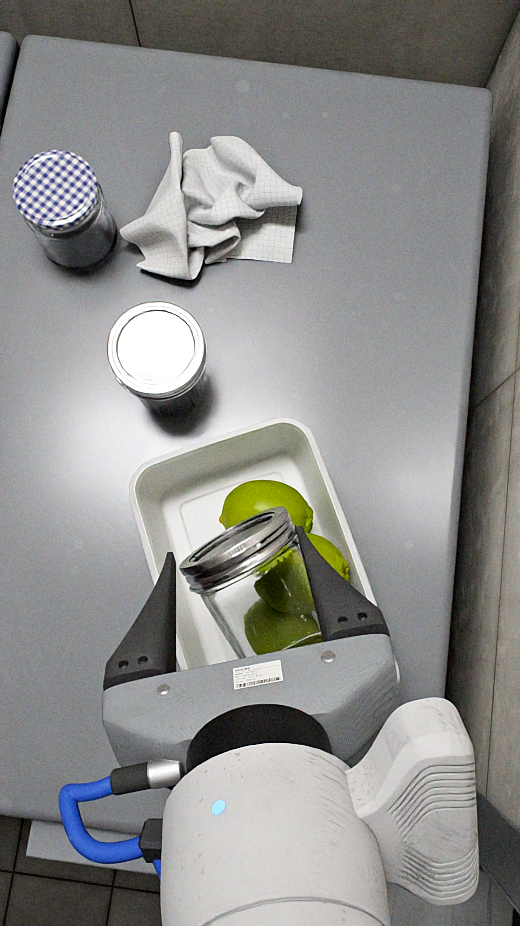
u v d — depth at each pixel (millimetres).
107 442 604
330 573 360
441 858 248
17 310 625
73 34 814
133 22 785
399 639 574
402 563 585
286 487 548
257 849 211
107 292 629
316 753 245
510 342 588
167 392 521
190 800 236
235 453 564
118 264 634
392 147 656
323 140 657
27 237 638
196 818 228
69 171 555
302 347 620
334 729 283
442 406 610
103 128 659
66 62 672
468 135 659
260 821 218
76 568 584
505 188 667
